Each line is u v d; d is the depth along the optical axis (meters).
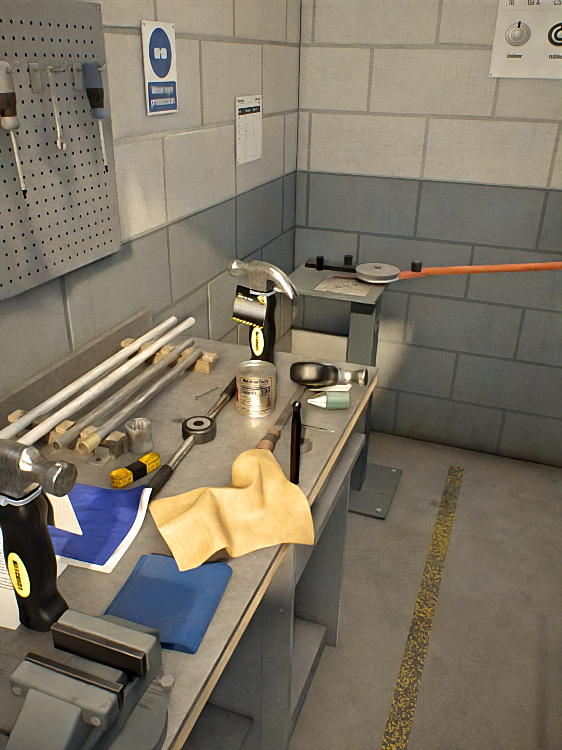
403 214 2.545
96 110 1.275
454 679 1.791
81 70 1.262
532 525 2.396
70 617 0.686
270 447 1.164
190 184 1.812
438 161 2.421
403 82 2.354
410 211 2.531
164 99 1.602
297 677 1.706
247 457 1.085
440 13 2.227
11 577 0.775
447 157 2.404
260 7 2.047
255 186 2.256
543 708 1.715
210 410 1.282
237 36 1.931
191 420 1.232
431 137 2.396
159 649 0.725
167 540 0.937
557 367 2.577
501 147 2.328
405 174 2.481
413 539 2.314
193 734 1.418
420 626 1.957
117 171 1.479
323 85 2.453
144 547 0.952
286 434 1.247
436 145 2.401
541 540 2.321
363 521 2.400
